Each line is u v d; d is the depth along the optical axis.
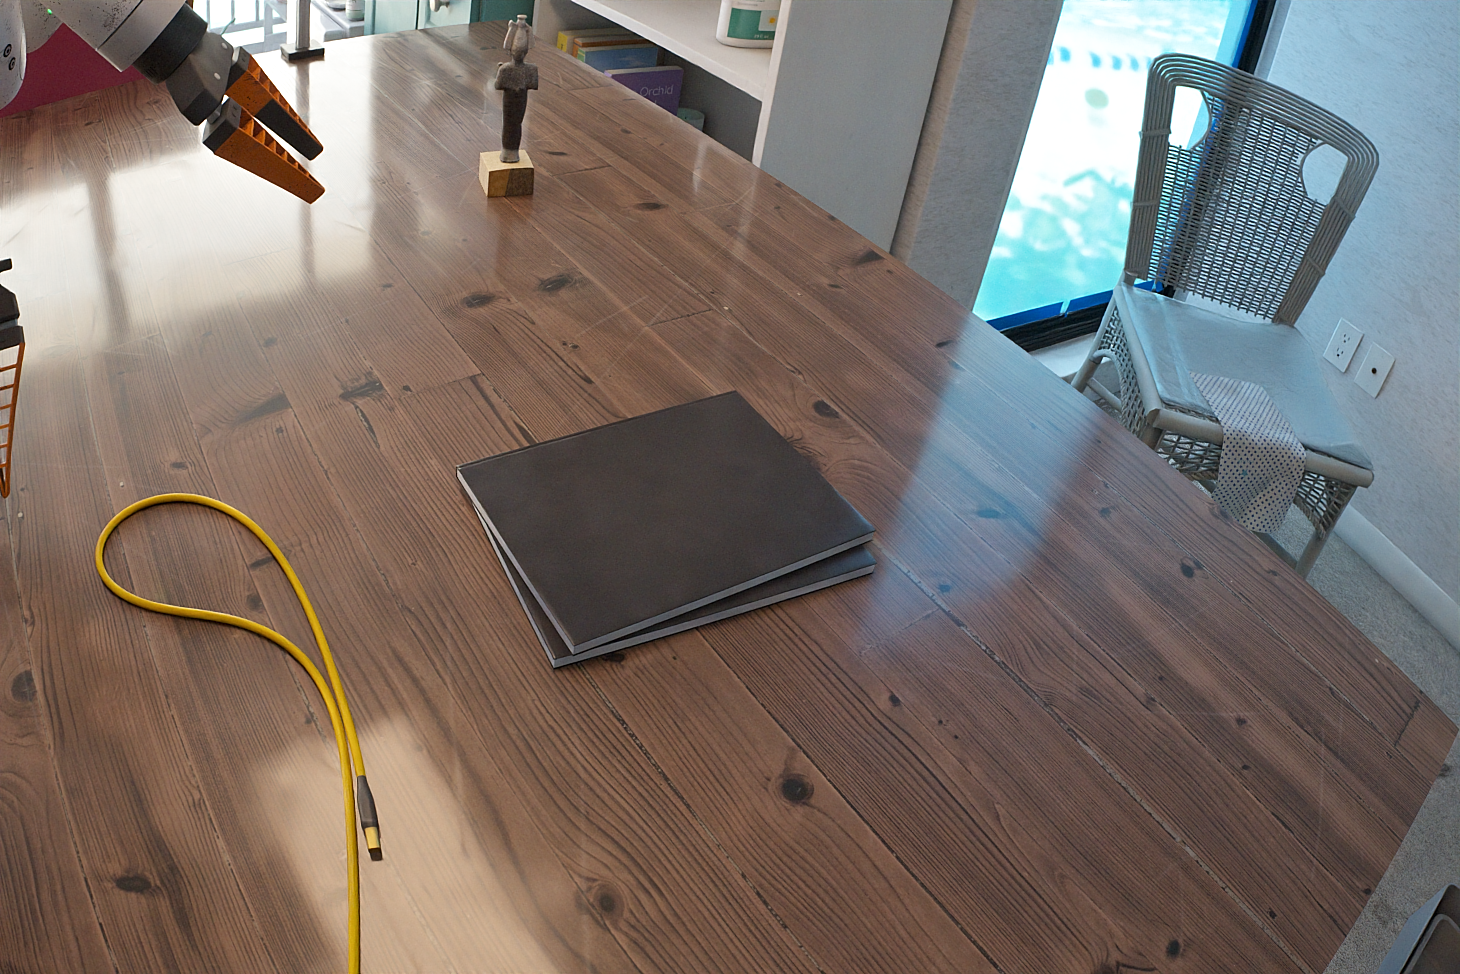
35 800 0.431
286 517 0.625
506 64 0.938
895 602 0.650
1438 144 1.554
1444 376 1.706
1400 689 0.646
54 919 0.384
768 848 0.500
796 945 0.458
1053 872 0.504
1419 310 1.722
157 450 0.653
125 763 0.464
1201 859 0.516
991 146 1.481
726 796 0.521
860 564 0.659
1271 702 0.621
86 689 0.493
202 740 0.488
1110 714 0.598
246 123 0.619
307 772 0.488
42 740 0.460
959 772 0.552
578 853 0.482
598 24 1.739
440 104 1.214
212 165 1.017
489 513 0.631
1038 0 1.325
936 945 0.465
